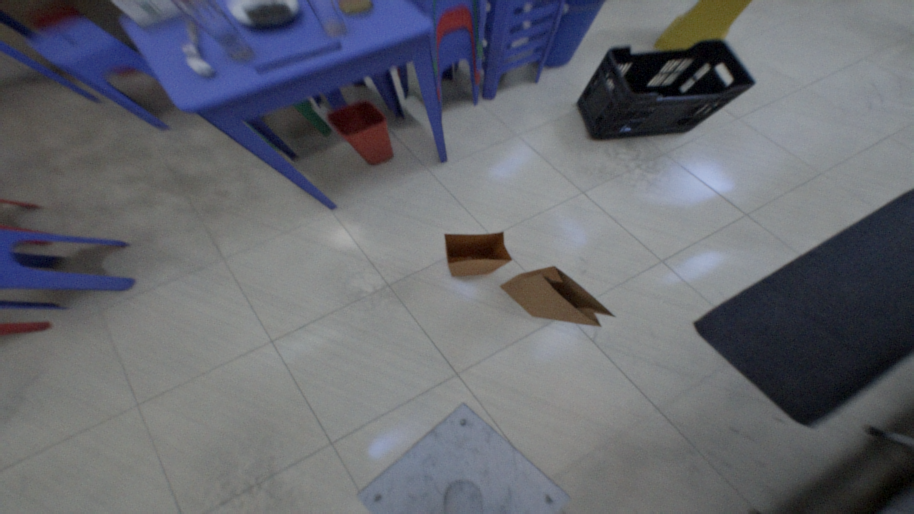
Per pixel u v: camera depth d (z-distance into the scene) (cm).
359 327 71.8
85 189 86.2
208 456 62.4
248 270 77.1
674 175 87.2
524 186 86.0
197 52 40.6
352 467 61.6
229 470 61.5
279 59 41.4
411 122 94.7
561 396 66.3
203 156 90.2
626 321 72.1
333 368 68.5
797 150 90.2
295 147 91.3
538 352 69.6
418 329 71.6
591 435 63.6
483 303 73.8
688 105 76.8
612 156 89.7
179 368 68.7
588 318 41.1
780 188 85.4
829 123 93.9
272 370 68.4
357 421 64.6
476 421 63.5
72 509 59.2
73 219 82.7
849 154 89.6
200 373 68.3
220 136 93.0
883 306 72.6
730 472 61.1
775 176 86.9
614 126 91.9
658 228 81.0
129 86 100.8
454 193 85.2
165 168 88.7
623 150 90.5
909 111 95.7
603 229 81.0
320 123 87.5
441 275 76.4
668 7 114.9
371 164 87.8
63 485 60.7
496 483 59.5
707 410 65.1
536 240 79.8
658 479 60.7
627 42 107.8
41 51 70.3
